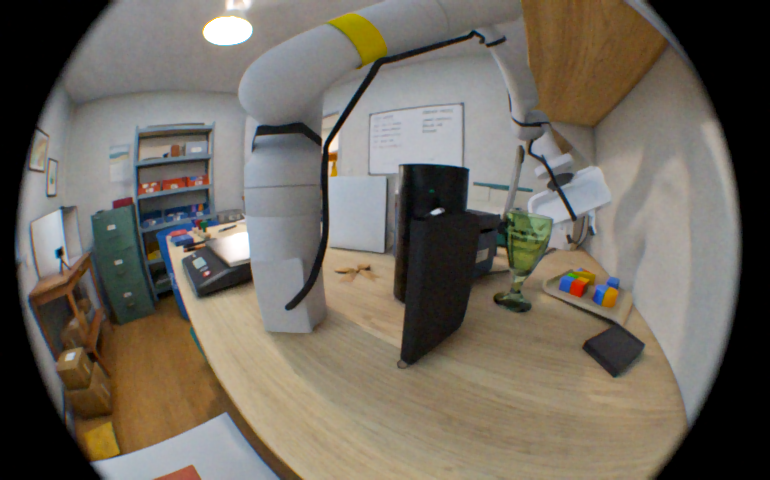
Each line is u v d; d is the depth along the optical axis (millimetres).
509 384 165
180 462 108
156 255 1534
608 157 424
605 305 232
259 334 234
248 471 149
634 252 276
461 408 148
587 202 307
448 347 230
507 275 427
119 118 919
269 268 221
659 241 177
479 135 1637
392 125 2074
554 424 105
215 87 1757
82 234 802
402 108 1957
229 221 2168
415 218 173
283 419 132
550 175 335
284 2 755
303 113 196
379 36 169
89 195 833
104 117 721
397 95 1965
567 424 99
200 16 562
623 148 310
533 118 387
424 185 259
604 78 216
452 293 218
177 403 665
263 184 197
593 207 296
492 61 1346
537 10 143
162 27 427
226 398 840
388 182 525
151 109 1250
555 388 143
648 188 213
